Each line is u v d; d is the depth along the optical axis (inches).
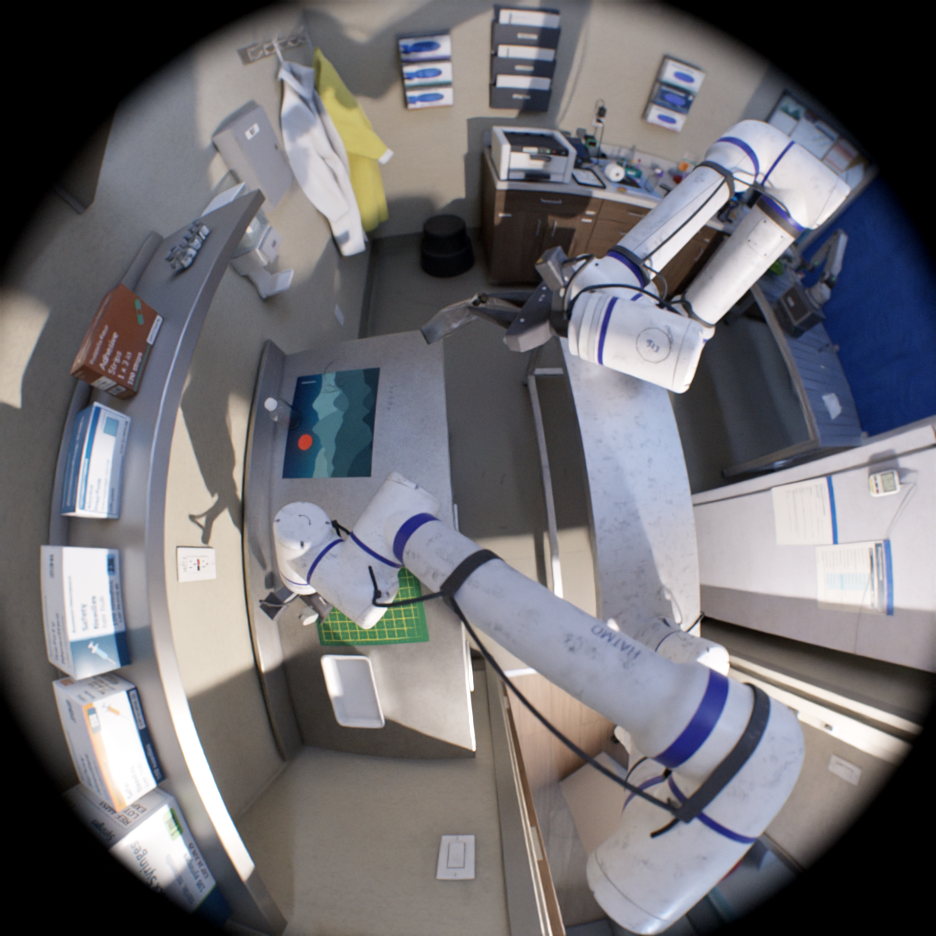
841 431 33.81
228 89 9.90
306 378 32.86
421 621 27.70
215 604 20.17
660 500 35.48
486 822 15.85
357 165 41.39
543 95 31.17
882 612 12.70
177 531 17.29
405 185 56.75
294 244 33.33
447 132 42.39
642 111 31.45
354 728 25.34
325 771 21.69
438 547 15.17
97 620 5.62
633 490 35.78
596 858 5.84
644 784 8.93
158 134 6.89
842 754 10.98
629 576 33.81
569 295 13.91
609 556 34.34
